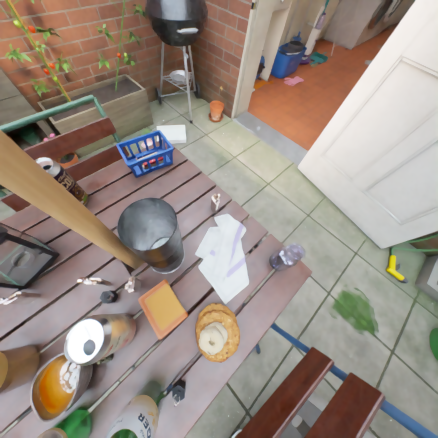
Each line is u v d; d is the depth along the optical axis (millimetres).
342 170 1298
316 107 2136
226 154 1676
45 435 251
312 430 304
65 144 566
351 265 1226
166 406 333
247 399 875
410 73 842
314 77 2492
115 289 424
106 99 1501
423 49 777
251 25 1301
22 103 1099
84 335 260
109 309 403
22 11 1080
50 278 428
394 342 1022
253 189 1495
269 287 444
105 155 651
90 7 1250
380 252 1282
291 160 1680
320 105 2161
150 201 324
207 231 504
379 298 1132
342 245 1293
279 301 429
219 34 1502
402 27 800
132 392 340
